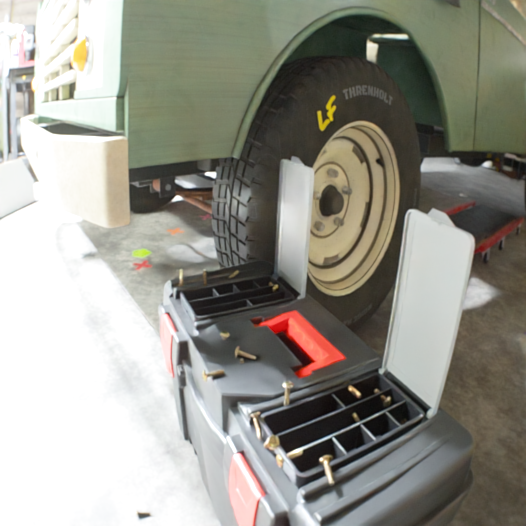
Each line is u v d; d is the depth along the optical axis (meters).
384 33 1.248
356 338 0.598
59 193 0.683
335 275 1.157
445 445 0.400
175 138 0.641
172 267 1.627
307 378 0.508
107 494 0.663
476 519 0.623
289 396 0.465
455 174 4.430
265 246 0.881
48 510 0.596
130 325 1.216
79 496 0.644
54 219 2.149
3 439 0.719
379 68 0.981
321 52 1.228
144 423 0.852
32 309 1.239
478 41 1.220
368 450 0.406
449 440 0.406
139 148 0.606
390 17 0.869
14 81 2.619
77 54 0.690
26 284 1.400
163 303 0.779
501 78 1.404
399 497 0.347
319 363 0.541
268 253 0.889
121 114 0.589
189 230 2.043
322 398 0.483
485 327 1.290
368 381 0.518
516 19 1.425
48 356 1.022
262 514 0.367
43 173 0.805
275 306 0.677
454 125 1.206
